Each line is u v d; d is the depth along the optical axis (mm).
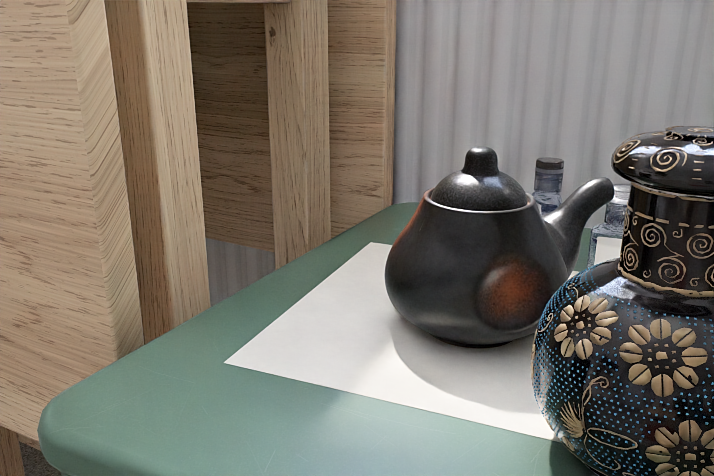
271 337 387
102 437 300
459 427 306
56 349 414
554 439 297
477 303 341
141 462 284
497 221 346
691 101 545
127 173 446
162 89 424
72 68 337
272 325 402
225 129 730
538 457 286
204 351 373
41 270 399
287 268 490
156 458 285
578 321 256
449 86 645
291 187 596
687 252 240
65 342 408
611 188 387
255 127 709
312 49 562
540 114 605
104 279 373
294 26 549
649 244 248
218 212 770
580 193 388
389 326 401
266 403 324
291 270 486
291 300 437
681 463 233
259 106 699
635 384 235
